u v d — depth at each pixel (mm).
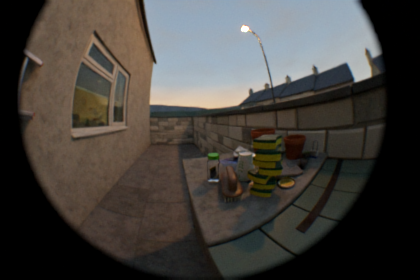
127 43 1609
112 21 899
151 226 393
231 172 282
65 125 361
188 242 275
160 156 2503
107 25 825
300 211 75
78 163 397
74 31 323
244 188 261
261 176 215
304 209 73
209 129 2247
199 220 140
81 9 266
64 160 231
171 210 695
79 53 498
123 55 1552
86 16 387
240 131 1146
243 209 162
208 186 303
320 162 212
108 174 838
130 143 1879
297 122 501
